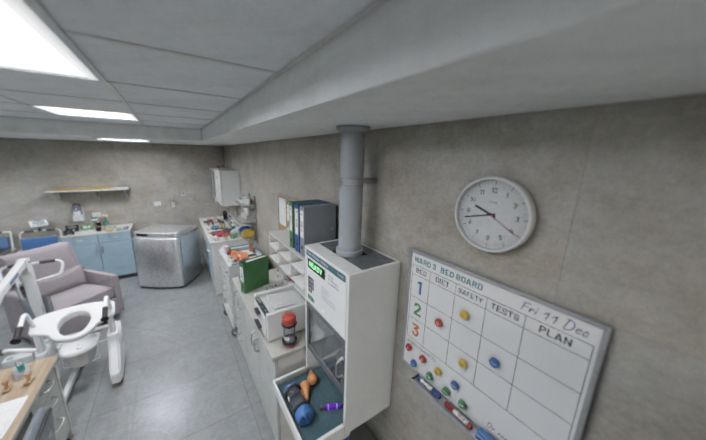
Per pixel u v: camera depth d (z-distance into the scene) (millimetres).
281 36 690
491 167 967
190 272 4621
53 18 624
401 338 1478
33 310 2577
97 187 4563
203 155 5430
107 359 2884
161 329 3391
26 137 3693
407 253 1371
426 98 684
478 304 1049
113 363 2557
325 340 1825
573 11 292
